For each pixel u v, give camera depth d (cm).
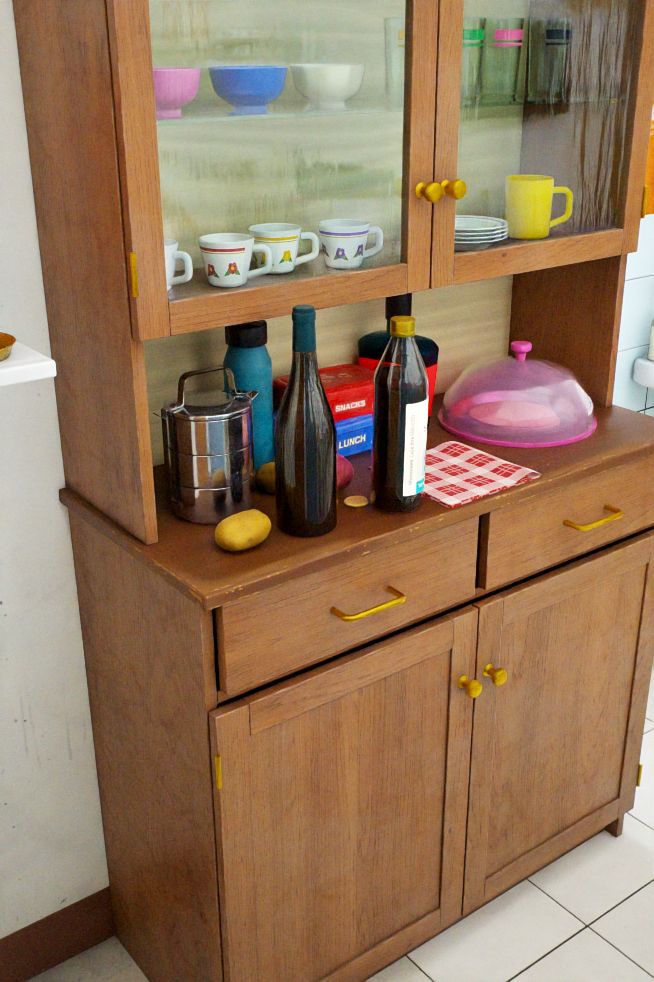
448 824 171.7
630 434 175.2
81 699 169.6
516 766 179.3
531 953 185.2
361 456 166.5
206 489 141.1
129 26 113.3
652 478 176.4
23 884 174.0
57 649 164.0
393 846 165.4
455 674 160.7
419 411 140.5
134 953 182.7
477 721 167.8
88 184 126.0
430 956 184.7
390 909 170.1
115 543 142.7
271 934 154.2
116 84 115.2
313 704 143.9
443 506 148.7
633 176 169.9
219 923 149.0
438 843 172.5
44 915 178.7
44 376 123.0
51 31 124.1
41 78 129.3
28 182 139.1
